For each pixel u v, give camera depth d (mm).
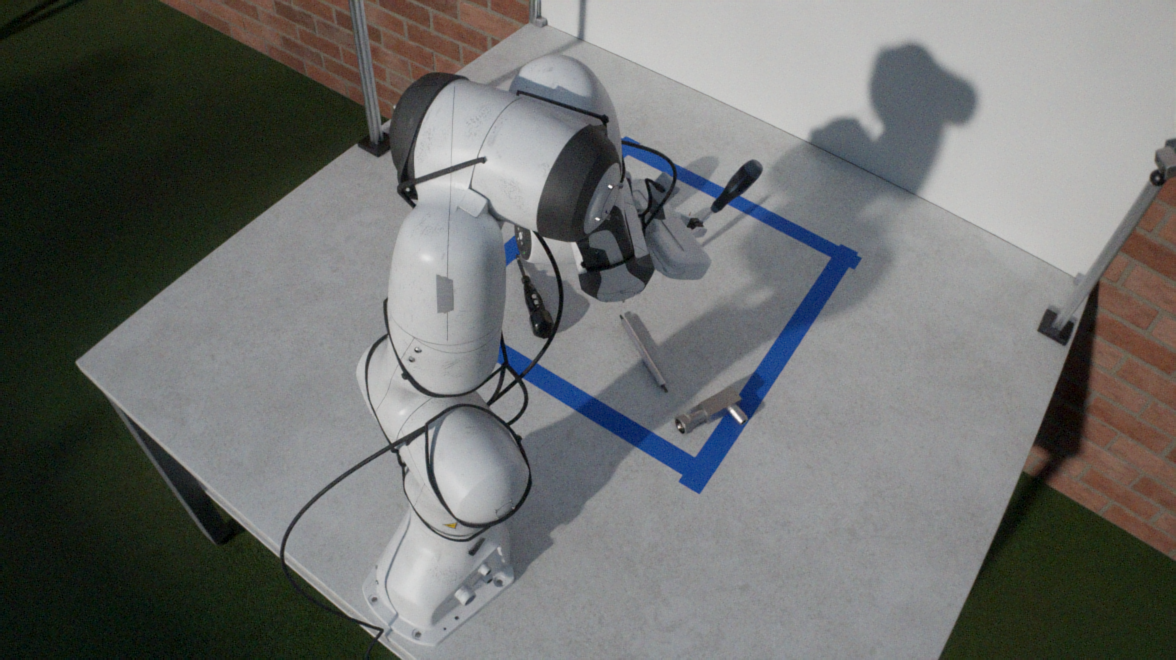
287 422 1326
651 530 1243
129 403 1331
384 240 1572
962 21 1415
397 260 743
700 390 1398
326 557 1193
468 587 1120
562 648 1130
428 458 874
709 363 1432
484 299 754
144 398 1339
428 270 721
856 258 1596
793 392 1403
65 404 2147
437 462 875
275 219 1596
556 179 711
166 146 2790
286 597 1871
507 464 877
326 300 1480
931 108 1567
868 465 1323
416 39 2524
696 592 1187
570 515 1253
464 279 728
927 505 1282
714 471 1307
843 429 1362
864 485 1301
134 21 3272
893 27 1506
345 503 1247
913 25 1479
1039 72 1385
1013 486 1306
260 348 1411
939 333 1493
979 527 1260
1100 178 1434
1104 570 1975
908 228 1654
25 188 2650
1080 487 2052
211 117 2889
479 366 817
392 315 783
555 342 1445
